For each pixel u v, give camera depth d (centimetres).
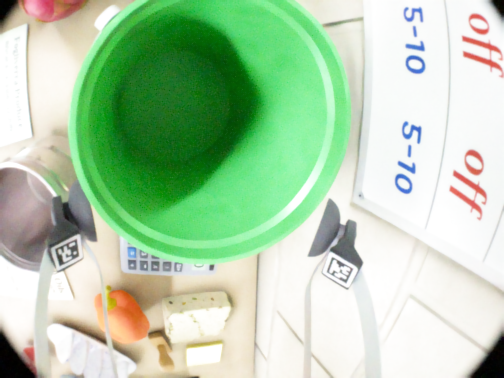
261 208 20.4
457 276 13.0
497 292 9.7
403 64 14.4
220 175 27.2
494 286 10.0
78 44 23.3
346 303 24.5
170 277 38.1
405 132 15.4
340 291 25.4
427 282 15.5
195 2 13.2
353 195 21.1
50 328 29.0
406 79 14.5
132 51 17.5
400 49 14.2
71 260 10.6
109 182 14.7
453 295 13.1
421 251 16.5
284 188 20.7
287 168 21.7
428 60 12.5
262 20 16.0
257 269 45.8
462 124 11.3
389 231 19.2
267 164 23.9
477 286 11.3
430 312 14.9
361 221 22.1
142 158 28.7
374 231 20.7
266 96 25.4
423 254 16.3
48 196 26.8
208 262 16.0
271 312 42.6
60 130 25.6
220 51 26.2
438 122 12.9
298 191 19.5
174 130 31.7
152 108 29.7
